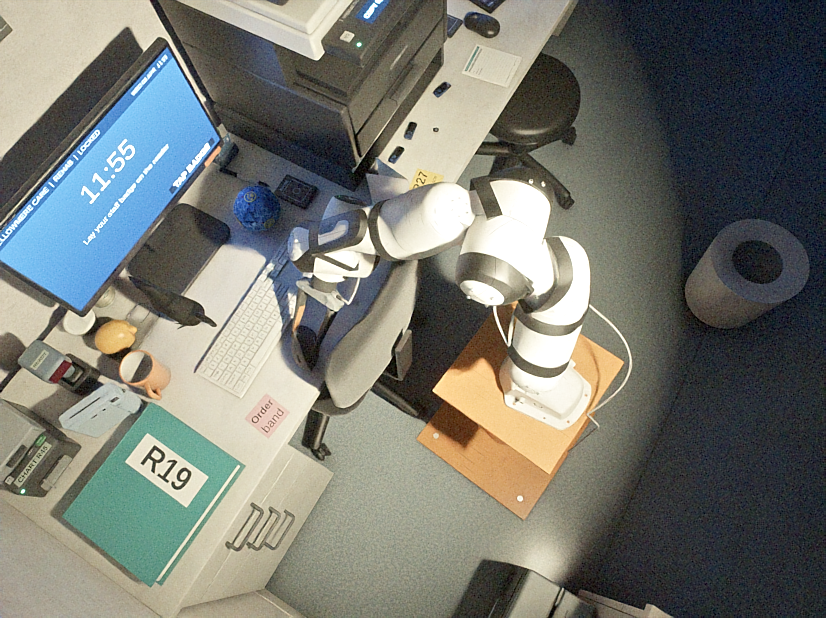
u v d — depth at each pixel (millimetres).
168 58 1209
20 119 1213
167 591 1254
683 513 1952
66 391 1427
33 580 1063
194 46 1383
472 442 2064
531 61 1705
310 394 1387
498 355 1490
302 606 1923
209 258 1515
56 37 1199
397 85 1456
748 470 1988
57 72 1235
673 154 2441
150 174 1315
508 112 1982
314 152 1509
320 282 1282
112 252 1323
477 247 840
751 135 2450
